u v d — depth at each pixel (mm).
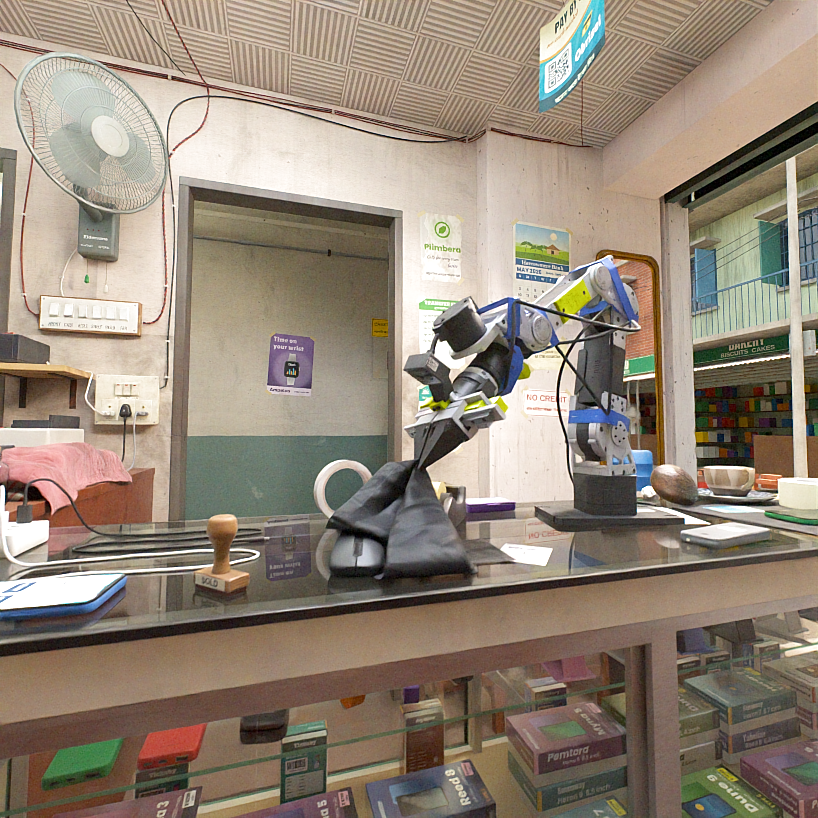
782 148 1919
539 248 1934
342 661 382
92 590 380
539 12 1394
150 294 1559
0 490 502
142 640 338
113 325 1491
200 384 2506
